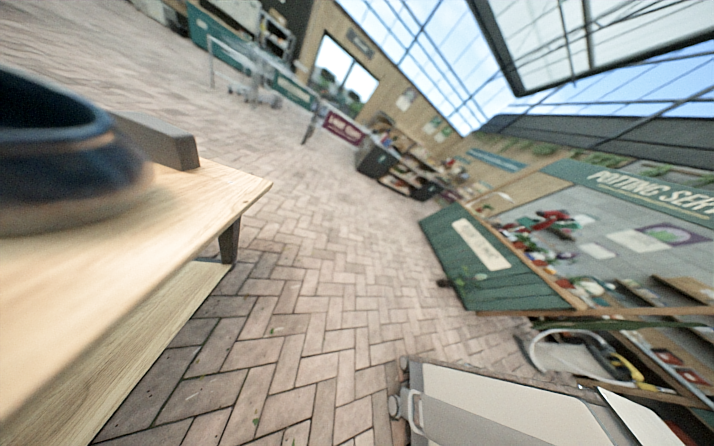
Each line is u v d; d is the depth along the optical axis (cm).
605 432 34.1
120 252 14.3
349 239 142.1
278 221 113.5
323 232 130.5
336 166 268.9
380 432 62.7
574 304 105.0
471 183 477.2
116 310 12.0
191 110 158.4
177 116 139.6
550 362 142.3
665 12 260.6
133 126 18.2
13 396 8.4
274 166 164.3
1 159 8.1
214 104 195.1
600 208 255.8
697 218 98.7
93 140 10.4
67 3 183.5
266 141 196.9
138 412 41.4
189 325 56.6
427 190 363.8
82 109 12.1
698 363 155.2
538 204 324.8
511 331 176.4
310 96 253.2
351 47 399.7
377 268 133.5
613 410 38.1
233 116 198.8
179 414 44.1
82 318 11.0
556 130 373.8
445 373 61.6
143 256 14.9
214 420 46.2
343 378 68.8
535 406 42.3
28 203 9.4
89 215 12.9
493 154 473.1
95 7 218.0
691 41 264.2
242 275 76.9
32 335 9.7
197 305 50.4
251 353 59.7
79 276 12.2
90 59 133.3
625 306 198.5
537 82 455.0
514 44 395.6
